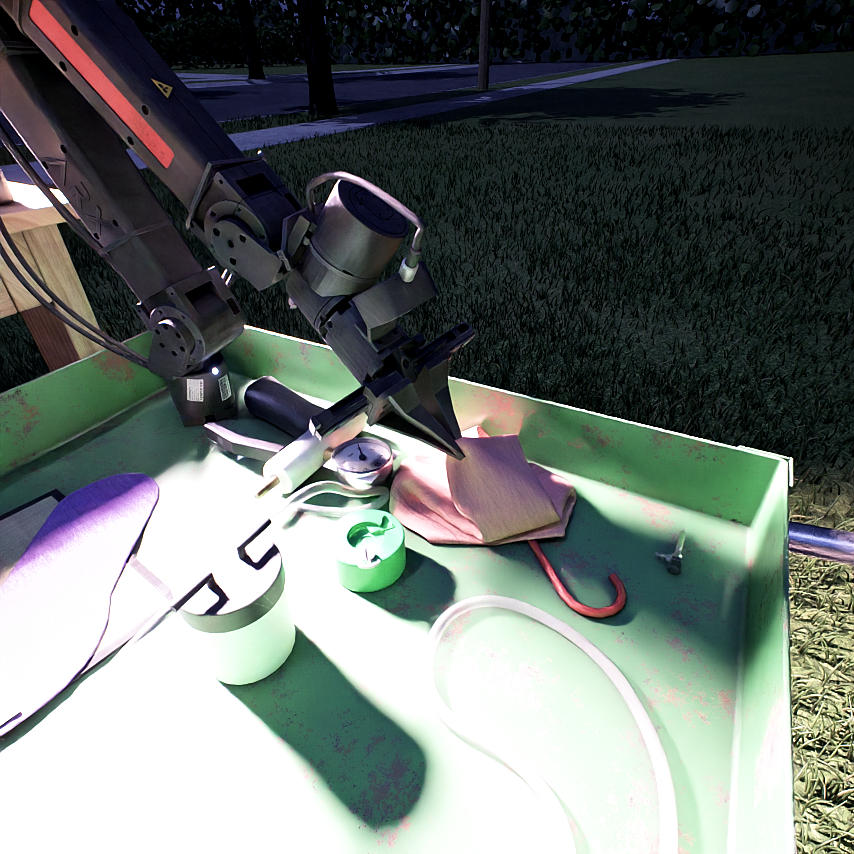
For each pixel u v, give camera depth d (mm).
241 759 302
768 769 250
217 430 514
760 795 251
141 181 485
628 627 364
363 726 314
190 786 292
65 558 417
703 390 1700
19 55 422
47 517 458
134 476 501
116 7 411
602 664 343
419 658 348
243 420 578
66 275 644
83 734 315
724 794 285
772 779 242
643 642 355
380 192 328
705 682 333
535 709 320
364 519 410
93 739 313
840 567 1115
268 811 281
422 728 312
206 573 301
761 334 2046
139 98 396
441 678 337
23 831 279
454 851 266
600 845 268
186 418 564
